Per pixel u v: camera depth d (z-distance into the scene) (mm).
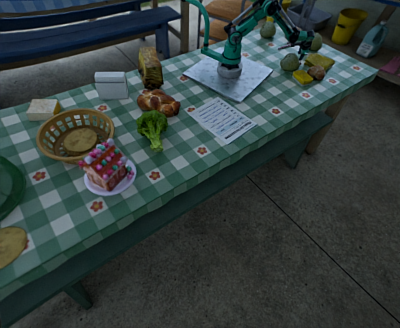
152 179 1048
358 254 1690
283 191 1955
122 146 1148
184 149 1159
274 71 1594
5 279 802
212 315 1424
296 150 1979
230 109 1348
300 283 1555
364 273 1620
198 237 1690
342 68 1653
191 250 1635
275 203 1889
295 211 1854
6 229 888
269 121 1309
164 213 1298
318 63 1639
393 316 1506
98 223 919
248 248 1665
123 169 923
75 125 1180
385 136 2393
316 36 1704
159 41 2941
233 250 1651
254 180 2002
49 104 1221
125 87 1293
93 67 2799
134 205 970
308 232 1761
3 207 939
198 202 1351
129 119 1257
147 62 1311
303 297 1510
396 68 2659
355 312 1489
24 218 917
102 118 1157
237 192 1924
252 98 1418
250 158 1558
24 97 2429
